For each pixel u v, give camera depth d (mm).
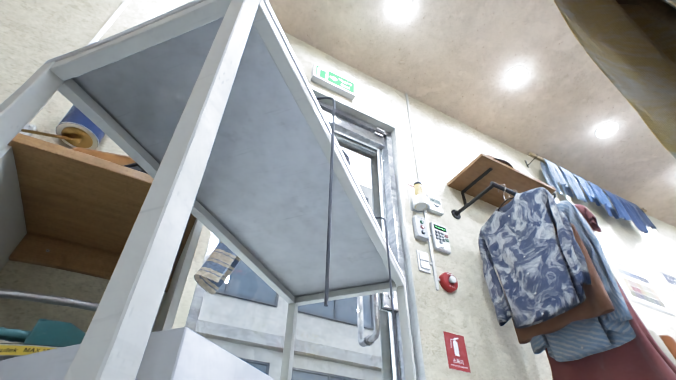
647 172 3486
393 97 2770
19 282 1097
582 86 2824
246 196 918
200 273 1184
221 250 1259
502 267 1934
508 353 1873
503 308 1866
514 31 2520
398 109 2708
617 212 3258
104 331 230
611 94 2875
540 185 2428
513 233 1958
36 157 916
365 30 2529
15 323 1047
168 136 779
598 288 1580
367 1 2390
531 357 1936
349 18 2471
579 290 1583
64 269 1155
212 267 1204
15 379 418
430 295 1837
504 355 1852
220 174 861
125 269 258
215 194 914
